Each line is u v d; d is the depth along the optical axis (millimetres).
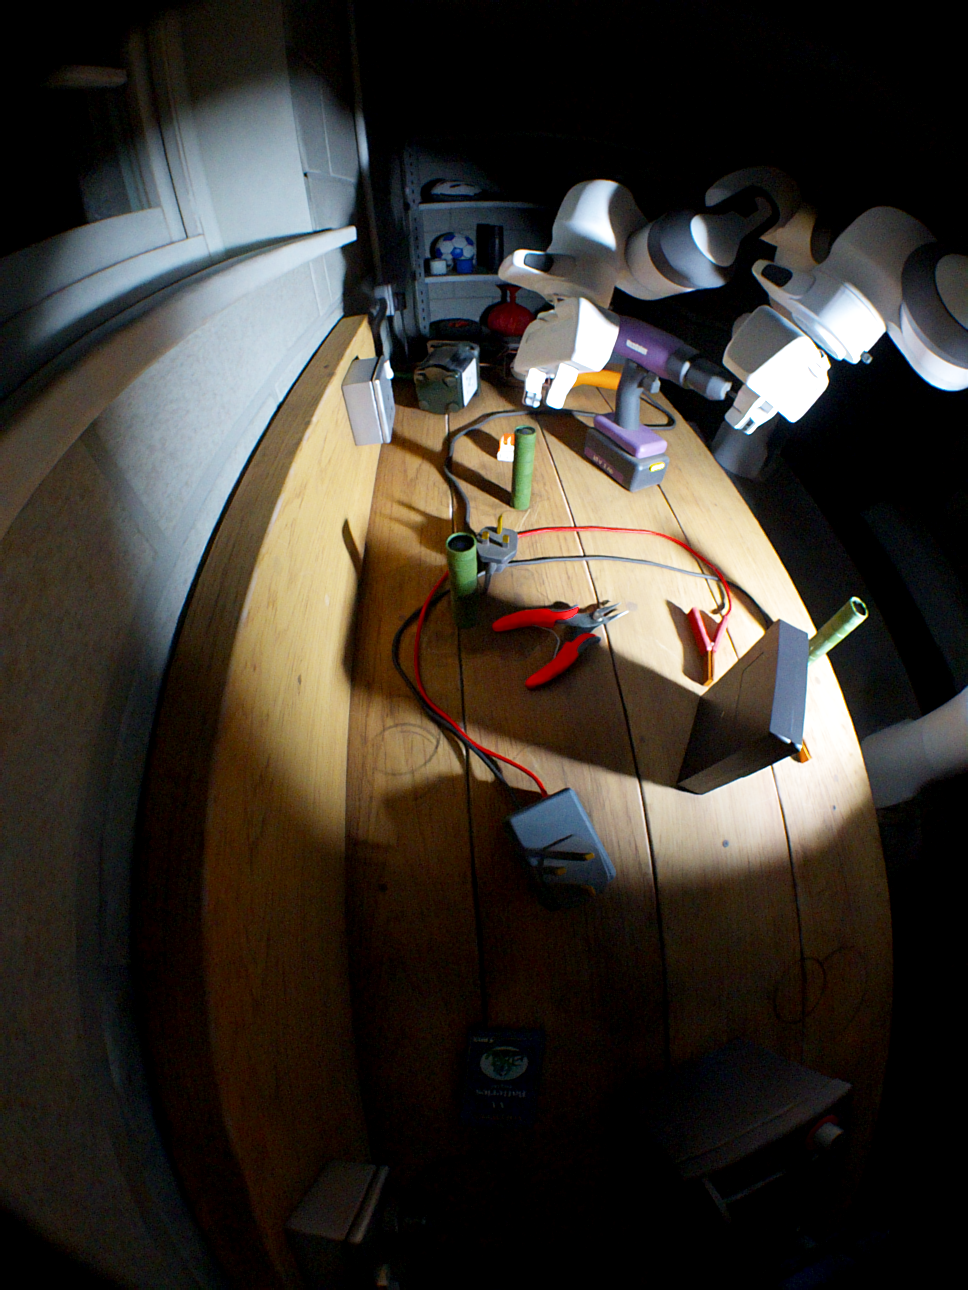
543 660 406
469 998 261
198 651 187
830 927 253
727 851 307
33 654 97
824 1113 76
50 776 100
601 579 455
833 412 2054
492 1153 179
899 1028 503
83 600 126
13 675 87
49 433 65
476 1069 217
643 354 377
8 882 66
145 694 167
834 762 336
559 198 1249
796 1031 204
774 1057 161
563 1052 232
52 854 91
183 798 150
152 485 167
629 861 311
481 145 951
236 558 218
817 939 250
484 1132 192
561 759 358
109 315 182
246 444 270
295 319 324
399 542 489
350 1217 68
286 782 231
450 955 279
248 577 209
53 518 103
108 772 135
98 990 86
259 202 262
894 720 506
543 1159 172
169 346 111
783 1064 146
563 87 496
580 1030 241
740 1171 69
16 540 85
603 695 387
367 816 337
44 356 133
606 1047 231
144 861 135
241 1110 88
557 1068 224
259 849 184
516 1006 256
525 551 476
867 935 237
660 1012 242
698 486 546
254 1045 122
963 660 611
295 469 264
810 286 174
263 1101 105
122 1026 87
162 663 183
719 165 837
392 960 277
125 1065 75
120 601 151
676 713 375
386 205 748
